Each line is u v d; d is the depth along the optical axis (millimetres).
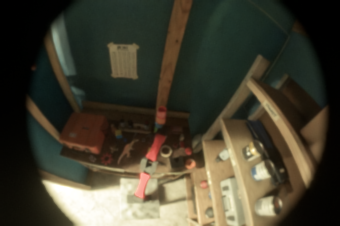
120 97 976
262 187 456
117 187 1192
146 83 892
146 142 934
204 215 814
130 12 474
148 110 1111
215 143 1072
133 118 1076
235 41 649
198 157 1306
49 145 537
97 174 1212
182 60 765
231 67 818
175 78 881
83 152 642
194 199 1154
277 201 300
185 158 914
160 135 683
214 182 781
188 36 632
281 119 338
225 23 556
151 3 452
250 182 477
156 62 761
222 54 733
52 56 456
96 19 450
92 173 1166
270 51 676
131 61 728
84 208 807
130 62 733
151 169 555
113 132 885
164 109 801
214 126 897
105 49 622
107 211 911
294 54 522
